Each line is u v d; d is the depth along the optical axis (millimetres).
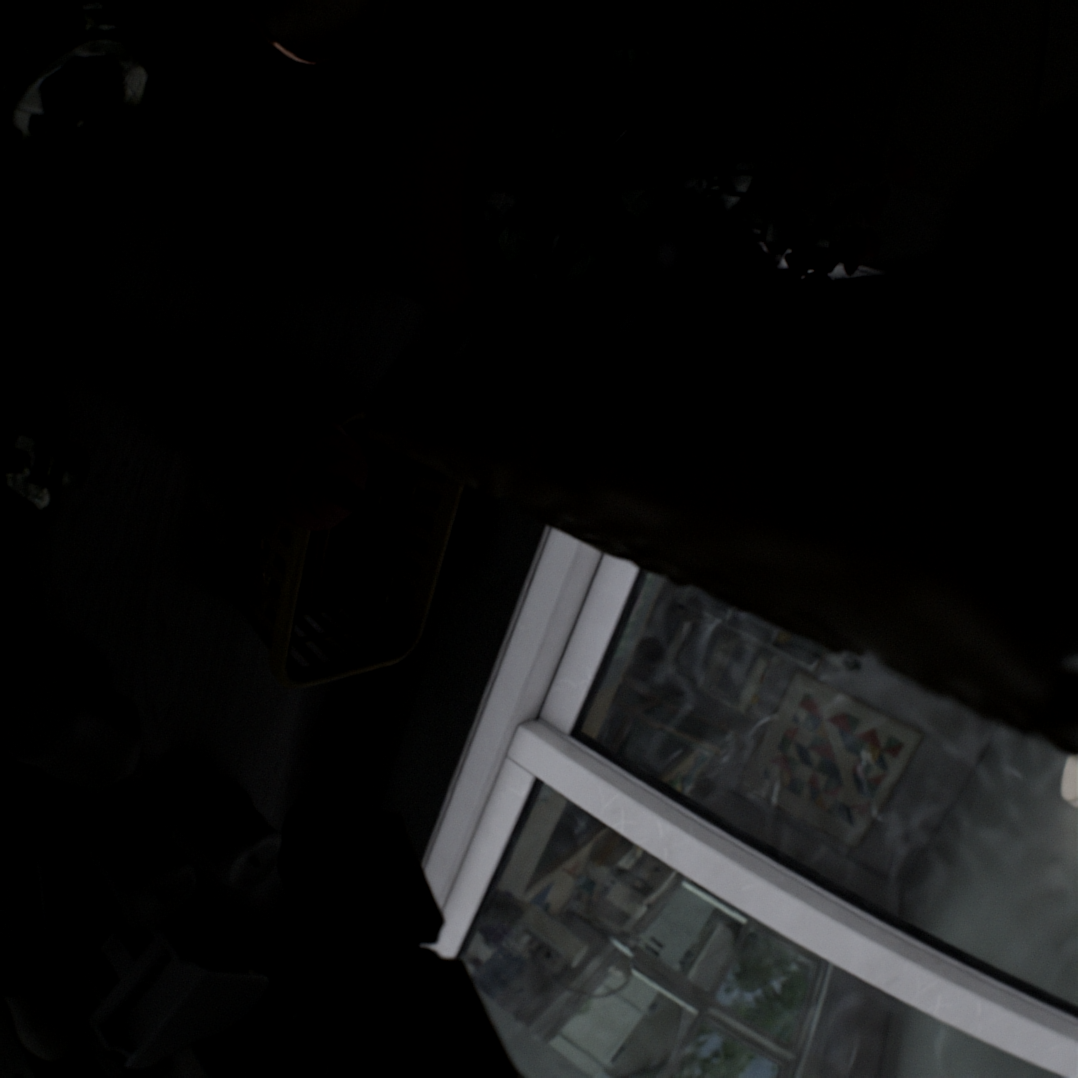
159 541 392
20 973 294
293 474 268
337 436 280
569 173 373
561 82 334
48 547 325
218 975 445
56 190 248
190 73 273
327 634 503
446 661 622
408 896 79
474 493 612
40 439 220
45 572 328
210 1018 454
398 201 316
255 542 452
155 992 433
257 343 395
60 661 334
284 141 342
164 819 476
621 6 525
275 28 292
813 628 54
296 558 390
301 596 517
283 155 346
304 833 82
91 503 340
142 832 427
